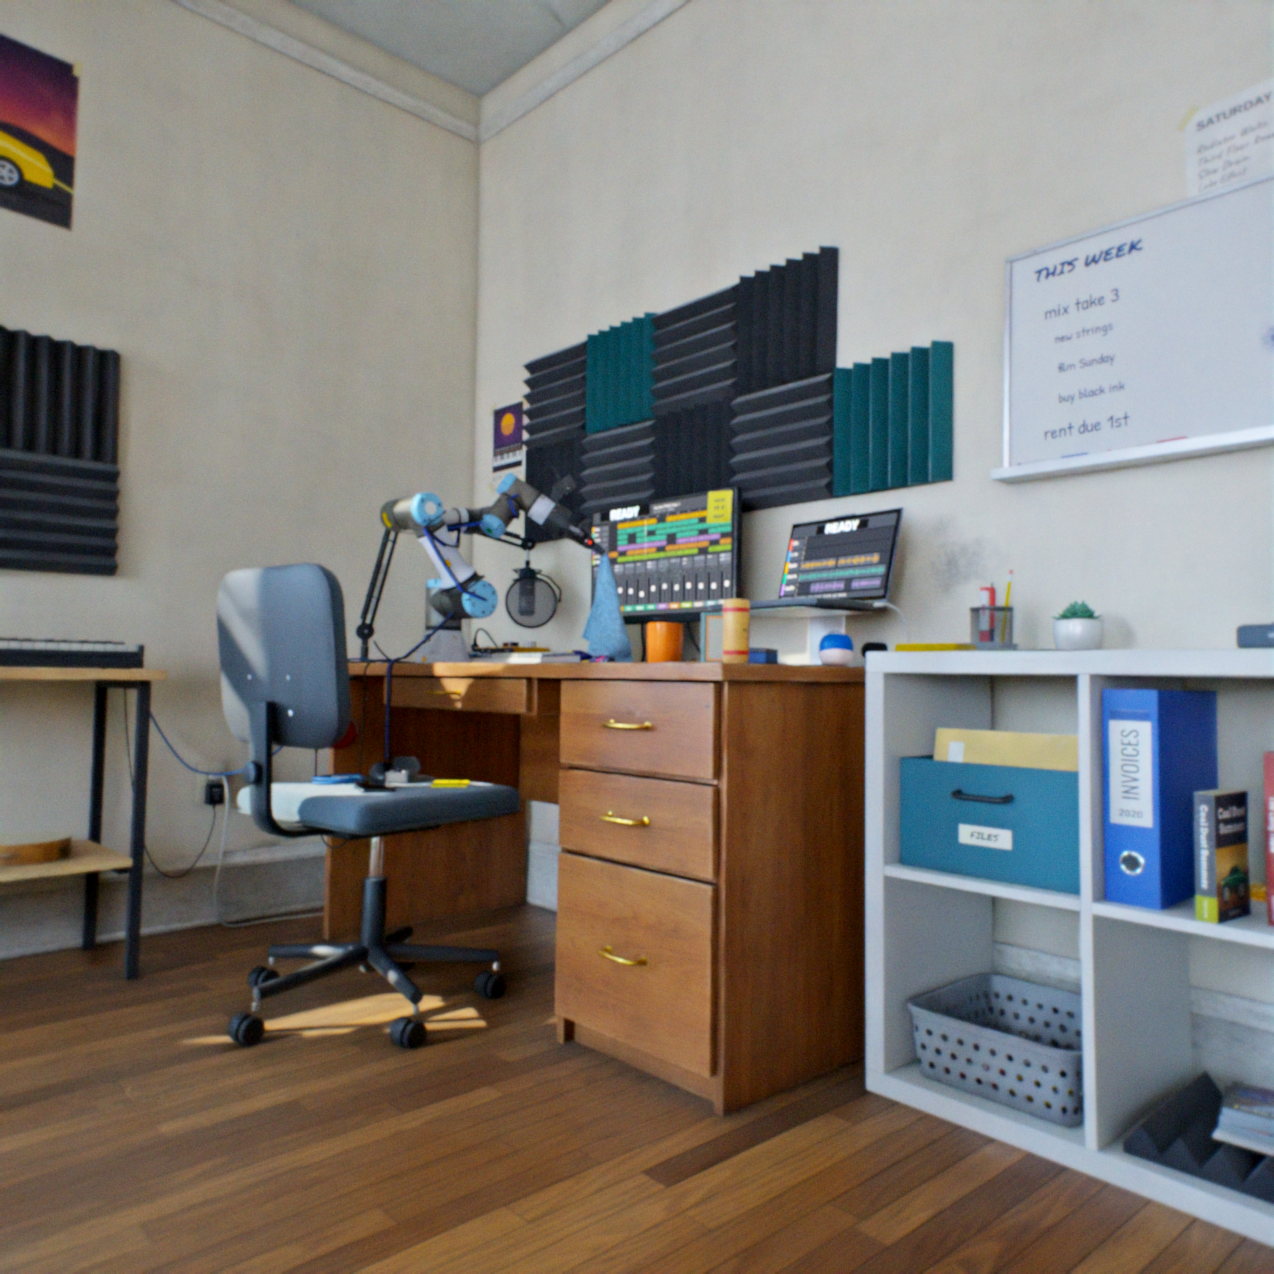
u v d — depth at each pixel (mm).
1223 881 1396
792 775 1792
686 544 2501
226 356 2930
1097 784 1525
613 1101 1697
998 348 2081
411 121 3370
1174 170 1850
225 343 2929
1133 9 1919
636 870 1794
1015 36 2089
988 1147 1563
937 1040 1705
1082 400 1937
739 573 2387
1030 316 2021
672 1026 1712
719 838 1675
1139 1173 1439
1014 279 2050
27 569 2564
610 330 2926
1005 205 2085
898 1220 1349
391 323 3298
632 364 2847
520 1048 1929
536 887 3129
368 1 3077
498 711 2160
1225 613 1753
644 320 2816
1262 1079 1681
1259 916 1440
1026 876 1607
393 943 2192
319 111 3148
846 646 1935
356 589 3190
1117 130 1928
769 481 2476
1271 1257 1298
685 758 1715
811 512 2415
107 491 2668
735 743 1689
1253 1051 1691
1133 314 1876
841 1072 1839
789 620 2450
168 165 2838
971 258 2135
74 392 2637
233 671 2081
